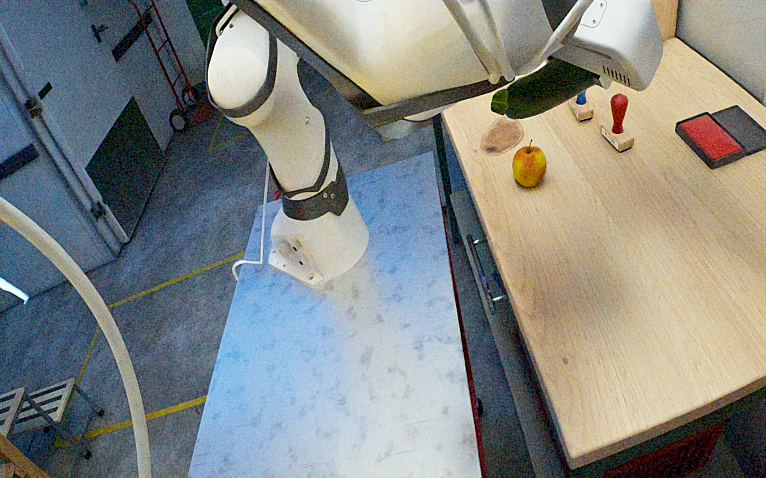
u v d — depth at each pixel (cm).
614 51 33.1
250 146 341.1
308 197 71.2
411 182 90.2
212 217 290.3
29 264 287.8
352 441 57.9
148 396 203.9
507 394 153.9
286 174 68.7
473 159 86.1
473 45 21.3
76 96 272.4
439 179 228.8
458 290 189.9
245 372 70.9
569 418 49.8
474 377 161.8
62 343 253.4
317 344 70.2
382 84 27.5
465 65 25.3
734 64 79.4
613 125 75.4
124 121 323.9
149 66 391.6
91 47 296.6
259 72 52.8
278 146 64.7
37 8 243.7
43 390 191.7
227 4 56.7
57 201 265.3
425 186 87.9
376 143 287.6
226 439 63.7
